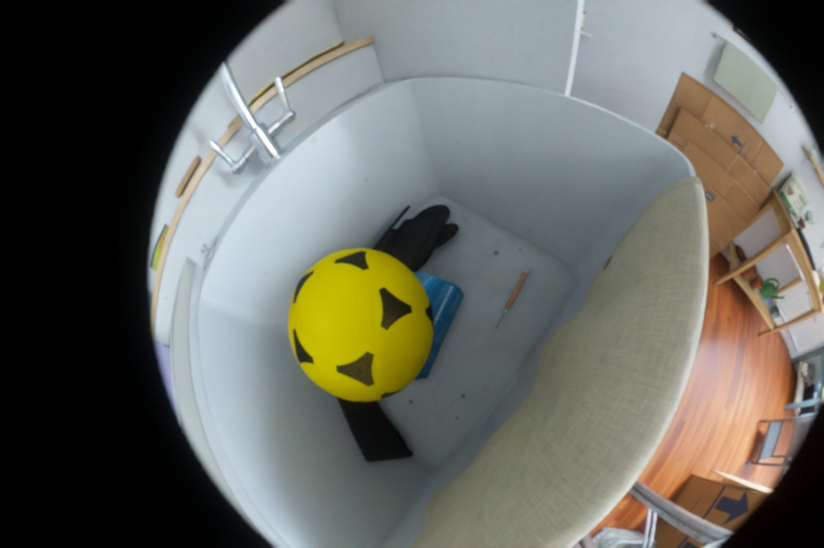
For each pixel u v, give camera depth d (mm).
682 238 90
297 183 211
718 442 503
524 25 116
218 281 122
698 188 98
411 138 354
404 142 348
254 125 98
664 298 81
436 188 492
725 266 1010
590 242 328
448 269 427
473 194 428
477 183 390
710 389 685
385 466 210
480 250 443
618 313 111
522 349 359
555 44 126
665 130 768
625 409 61
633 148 168
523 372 337
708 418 609
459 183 425
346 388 149
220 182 102
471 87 214
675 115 649
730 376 682
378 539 71
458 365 350
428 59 210
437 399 324
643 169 179
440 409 317
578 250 362
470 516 64
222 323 120
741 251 832
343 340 143
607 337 106
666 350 64
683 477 471
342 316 146
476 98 228
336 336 140
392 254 360
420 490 199
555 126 207
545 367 212
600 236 303
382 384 170
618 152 184
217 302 121
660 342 69
